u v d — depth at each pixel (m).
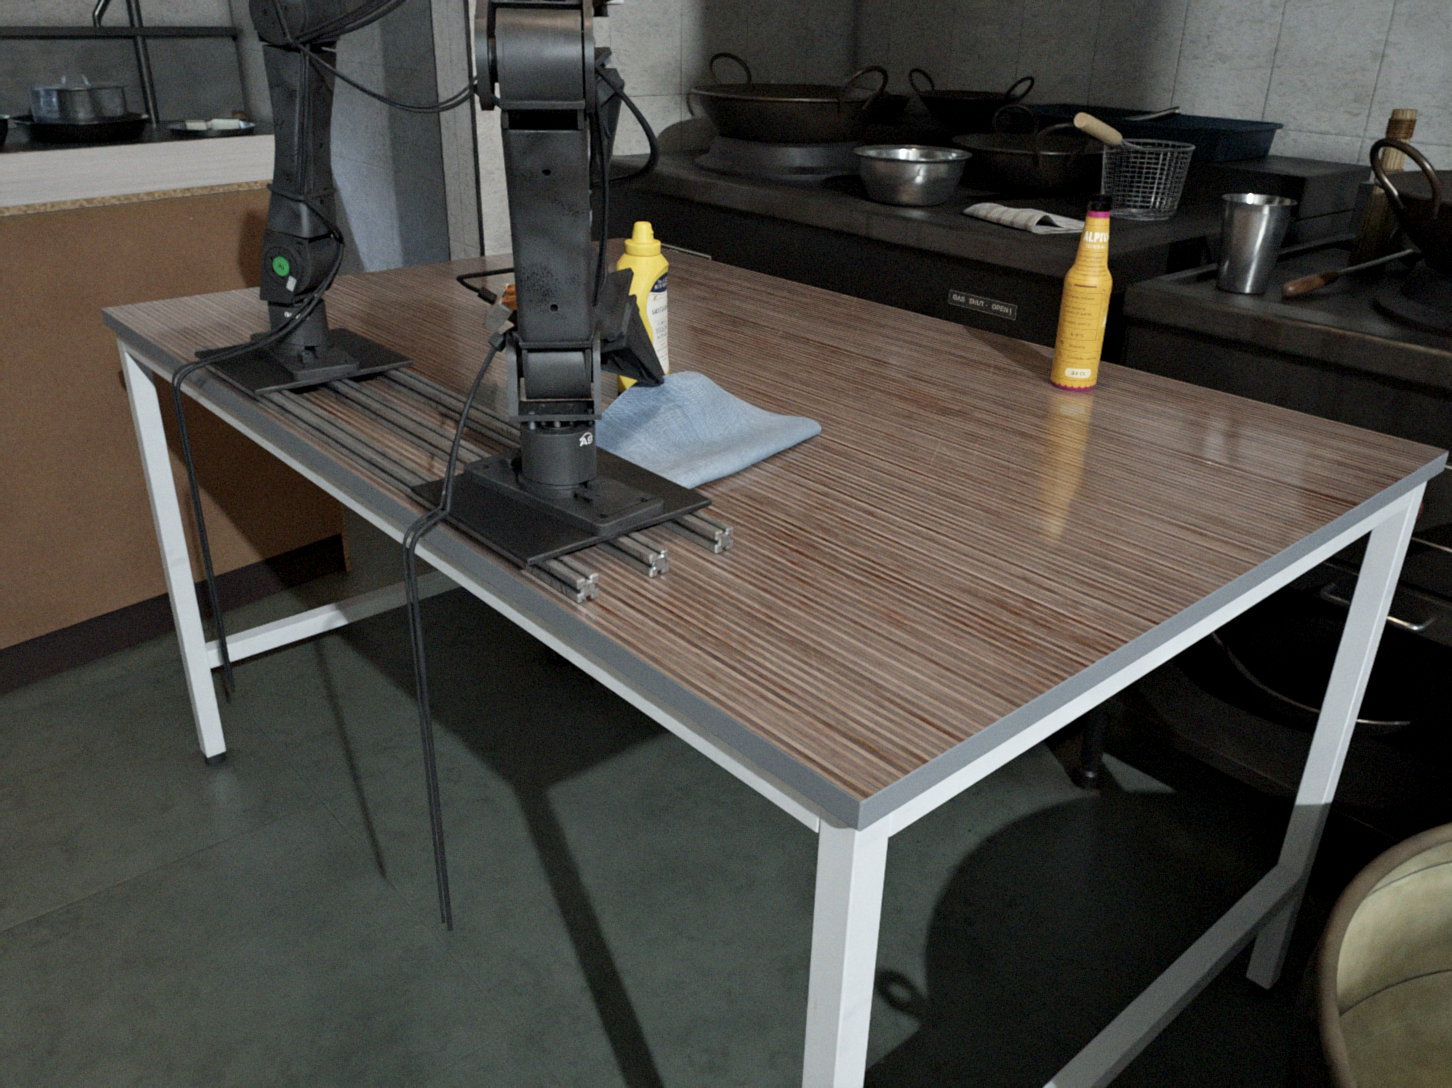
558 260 0.896
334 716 2.130
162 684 2.214
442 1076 1.429
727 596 0.910
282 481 2.463
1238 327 1.513
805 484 1.124
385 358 1.384
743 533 1.018
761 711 0.765
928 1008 1.543
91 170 2.006
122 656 2.303
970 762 0.755
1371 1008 1.206
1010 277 1.735
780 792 0.757
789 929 1.668
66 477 2.125
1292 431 1.298
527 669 2.293
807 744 0.732
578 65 0.765
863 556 0.981
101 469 2.169
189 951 1.604
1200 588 0.941
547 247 0.887
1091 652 0.844
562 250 0.891
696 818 1.889
